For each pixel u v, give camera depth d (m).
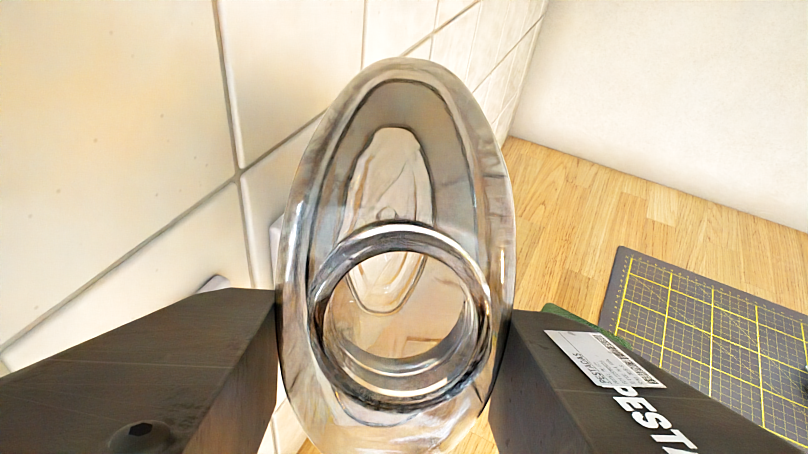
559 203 0.739
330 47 0.236
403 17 0.297
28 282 0.139
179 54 0.157
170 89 0.159
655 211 0.747
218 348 0.073
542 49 0.772
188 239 0.194
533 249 0.658
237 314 0.086
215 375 0.066
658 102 0.740
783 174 0.719
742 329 0.586
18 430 0.052
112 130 0.145
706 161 0.756
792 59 0.639
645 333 0.567
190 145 0.176
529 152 0.837
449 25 0.376
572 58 0.760
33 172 0.129
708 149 0.745
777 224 0.753
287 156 0.237
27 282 0.139
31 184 0.129
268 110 0.210
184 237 0.192
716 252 0.690
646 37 0.699
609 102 0.771
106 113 0.141
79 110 0.134
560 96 0.800
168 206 0.178
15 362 0.145
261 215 0.235
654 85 0.729
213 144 0.187
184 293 0.205
